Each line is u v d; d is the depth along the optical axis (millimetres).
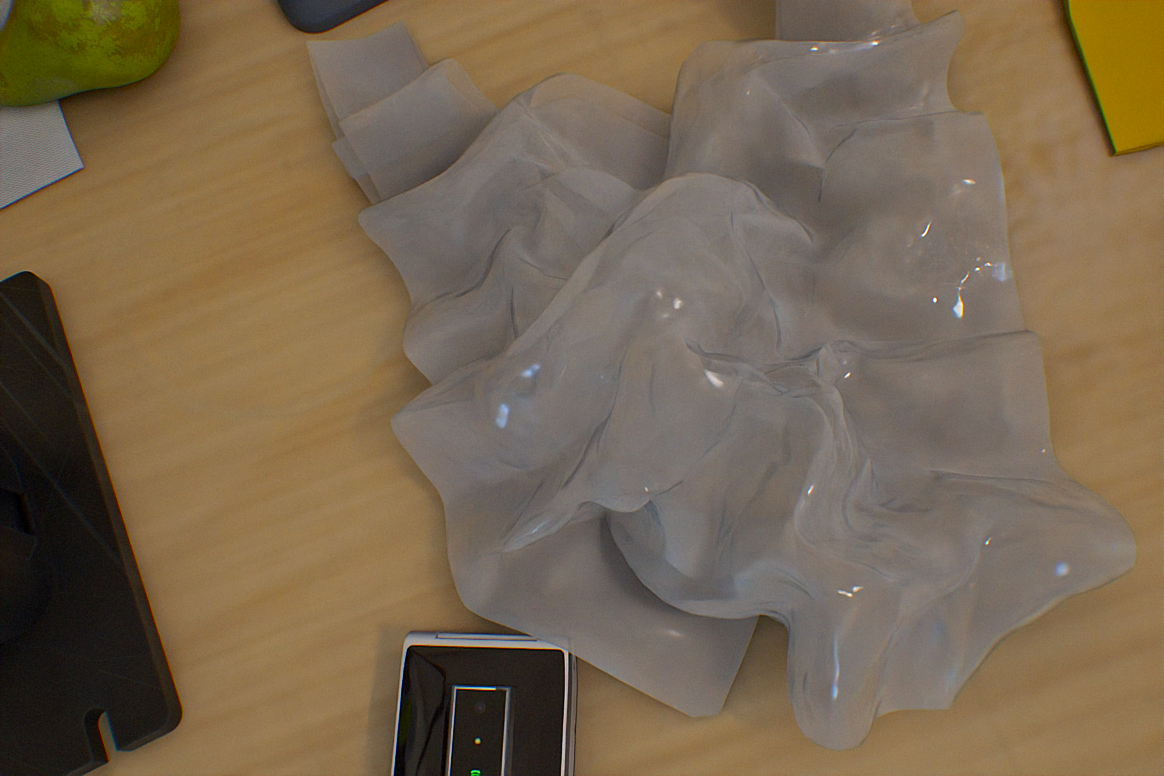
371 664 386
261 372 427
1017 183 408
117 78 451
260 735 384
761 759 359
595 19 456
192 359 433
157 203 458
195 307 440
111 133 472
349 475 409
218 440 421
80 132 474
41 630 396
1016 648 359
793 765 357
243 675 391
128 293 446
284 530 406
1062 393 382
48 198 466
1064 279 395
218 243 448
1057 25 426
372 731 379
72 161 468
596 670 375
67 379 426
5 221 465
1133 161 405
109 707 384
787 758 358
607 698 372
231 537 408
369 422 414
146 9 439
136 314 443
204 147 463
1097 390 381
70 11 426
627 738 367
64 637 394
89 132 473
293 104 463
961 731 353
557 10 460
